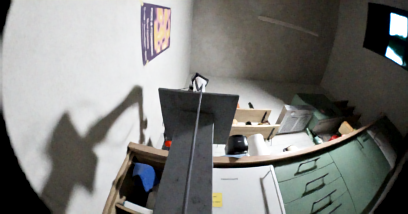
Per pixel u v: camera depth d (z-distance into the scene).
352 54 1.888
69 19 0.195
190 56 2.858
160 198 0.138
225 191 0.438
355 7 1.526
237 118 1.665
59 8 0.142
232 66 2.948
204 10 2.440
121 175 0.422
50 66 0.151
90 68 0.331
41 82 0.118
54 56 0.164
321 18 2.336
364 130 0.652
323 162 0.517
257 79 3.081
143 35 0.718
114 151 0.440
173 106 0.367
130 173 0.488
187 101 0.358
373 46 2.382
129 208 0.277
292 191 0.398
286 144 1.310
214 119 0.386
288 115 1.350
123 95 0.566
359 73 1.657
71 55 0.234
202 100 0.355
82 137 0.261
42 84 0.121
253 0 2.322
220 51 2.804
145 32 0.737
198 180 0.186
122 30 0.501
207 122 0.338
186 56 2.359
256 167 0.567
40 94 0.111
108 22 0.391
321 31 2.479
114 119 0.480
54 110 0.159
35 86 0.094
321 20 2.358
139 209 0.294
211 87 2.531
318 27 2.445
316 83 3.126
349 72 1.995
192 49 2.792
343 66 2.215
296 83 3.112
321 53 2.730
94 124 0.340
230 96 0.349
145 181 0.421
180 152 0.241
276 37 2.633
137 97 0.720
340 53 2.322
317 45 2.646
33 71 0.088
